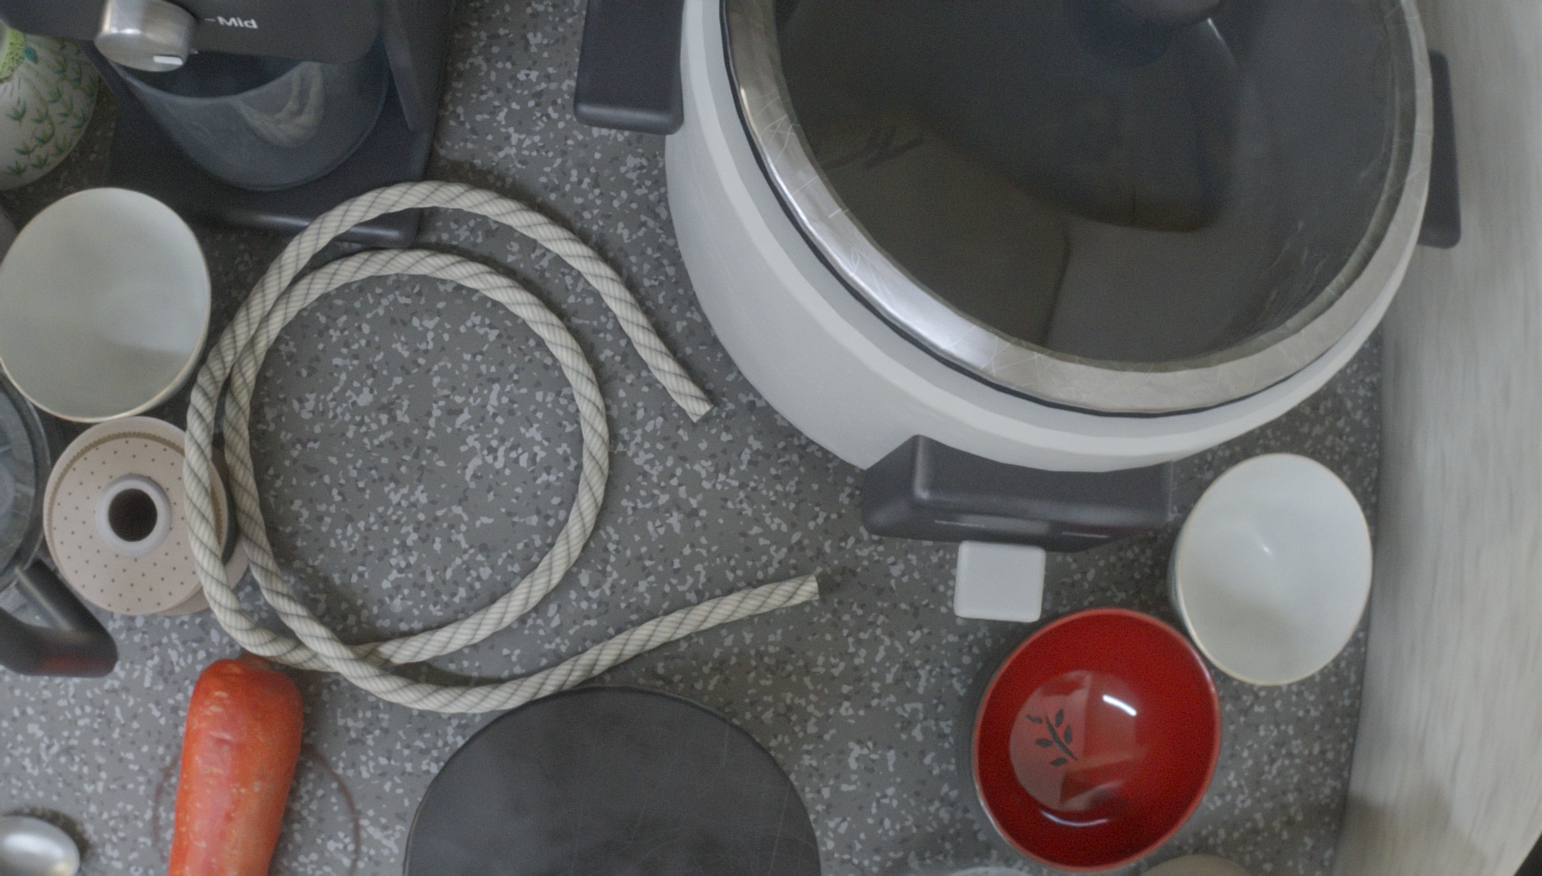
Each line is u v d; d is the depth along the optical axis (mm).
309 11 377
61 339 509
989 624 514
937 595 516
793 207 381
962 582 446
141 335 520
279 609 488
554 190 550
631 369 534
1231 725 505
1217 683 509
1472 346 469
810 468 527
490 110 557
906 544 520
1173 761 473
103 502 467
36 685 495
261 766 457
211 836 449
